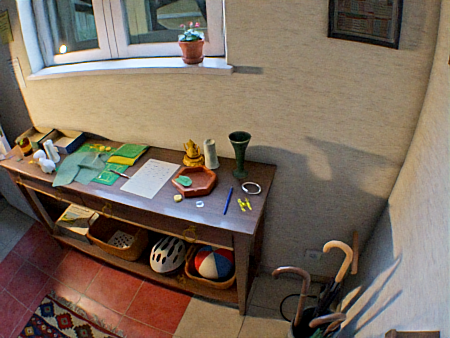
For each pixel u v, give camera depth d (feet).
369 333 2.457
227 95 3.164
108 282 5.161
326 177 3.448
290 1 2.261
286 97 2.951
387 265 2.717
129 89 3.525
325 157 3.269
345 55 2.434
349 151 3.105
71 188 3.337
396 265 2.441
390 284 2.431
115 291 4.992
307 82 2.761
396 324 1.895
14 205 6.871
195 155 3.579
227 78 3.024
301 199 3.817
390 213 3.107
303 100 2.907
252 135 3.410
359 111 2.757
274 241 4.602
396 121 2.659
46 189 3.903
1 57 3.888
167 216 2.933
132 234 5.455
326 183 3.507
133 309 4.676
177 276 4.684
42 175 3.591
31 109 4.523
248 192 3.135
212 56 3.271
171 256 4.617
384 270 2.765
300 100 2.919
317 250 4.427
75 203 3.791
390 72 2.361
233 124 3.394
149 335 4.234
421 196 2.228
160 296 4.946
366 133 2.886
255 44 2.670
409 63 2.218
